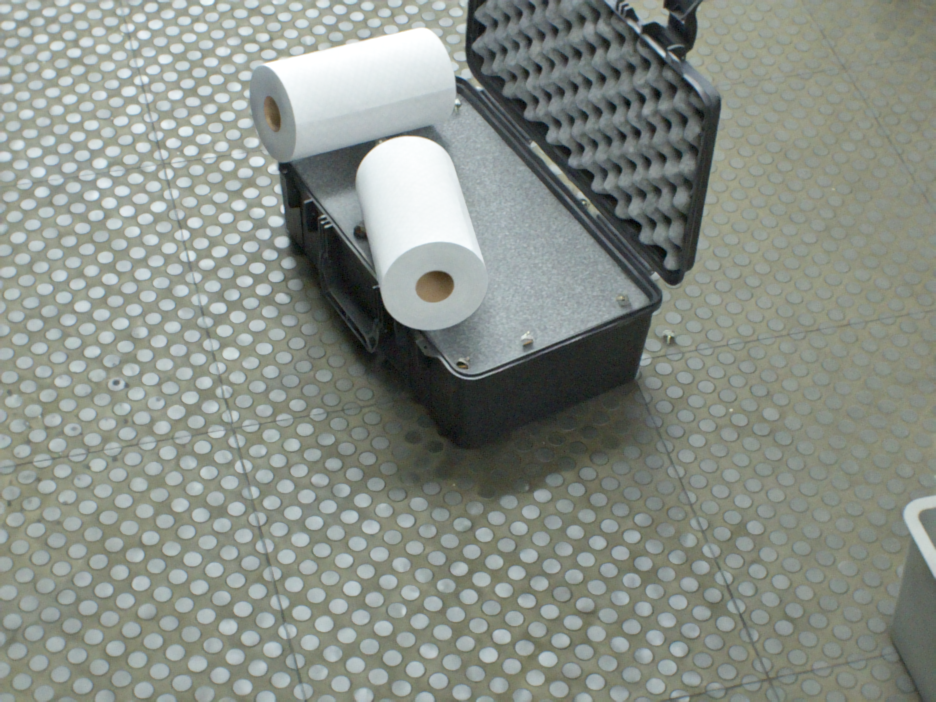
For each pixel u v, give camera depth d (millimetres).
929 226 2904
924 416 2655
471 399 2503
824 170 2976
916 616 2321
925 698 2339
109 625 2377
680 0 2406
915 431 2637
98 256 2791
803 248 2862
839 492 2561
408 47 2712
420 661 2361
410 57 2704
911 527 2264
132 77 3052
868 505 2549
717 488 2557
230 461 2553
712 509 2534
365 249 2633
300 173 2727
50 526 2471
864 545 2505
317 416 2610
